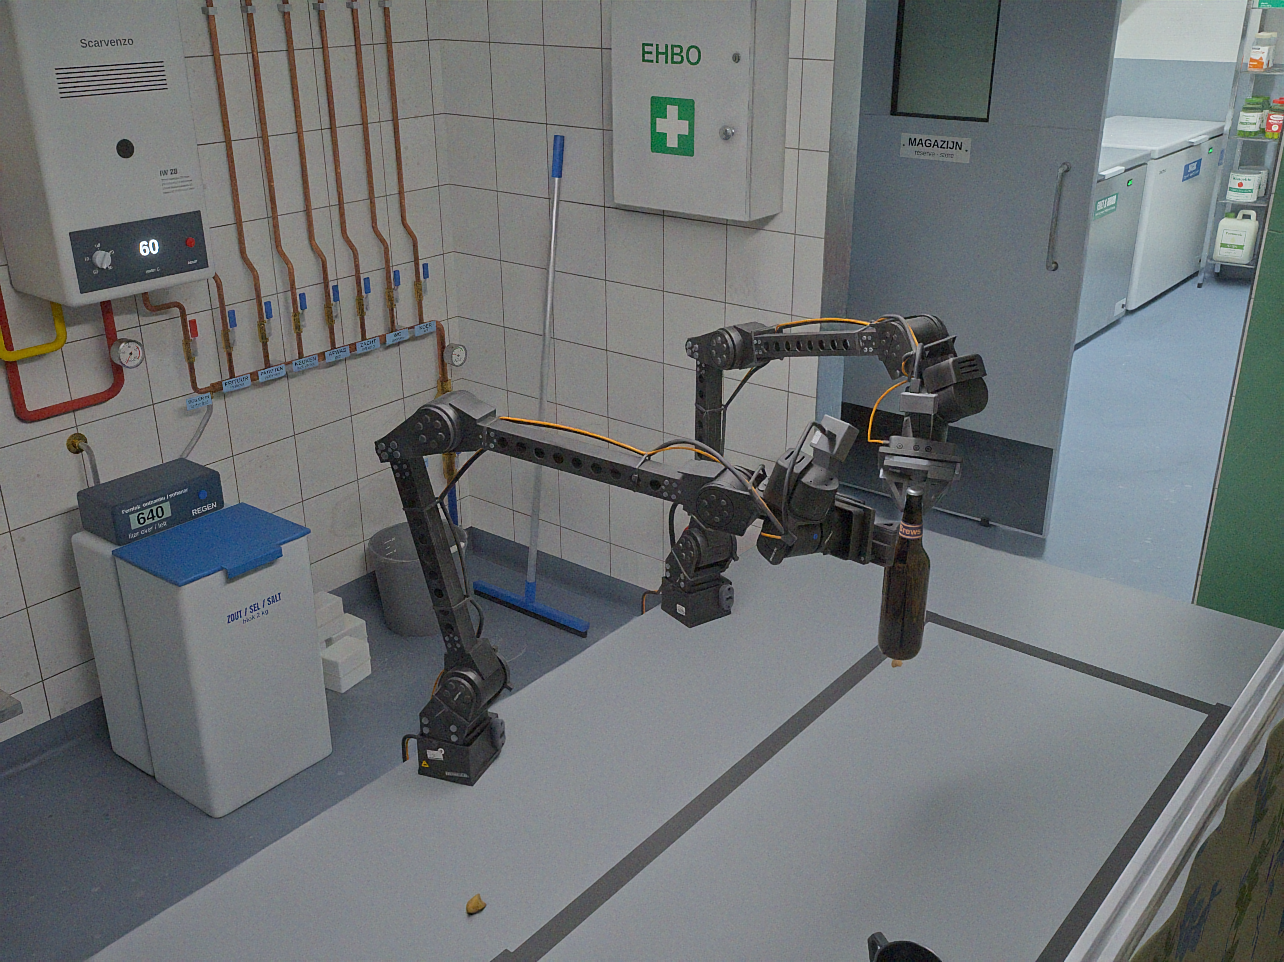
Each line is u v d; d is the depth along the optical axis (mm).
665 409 3520
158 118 2746
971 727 1982
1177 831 735
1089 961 642
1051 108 3823
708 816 1782
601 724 1994
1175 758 1906
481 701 1791
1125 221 6375
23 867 2799
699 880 1661
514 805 1807
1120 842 1729
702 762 1900
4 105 2599
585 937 1567
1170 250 7085
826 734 1965
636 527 3732
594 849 1718
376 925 1589
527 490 3980
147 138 2737
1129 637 2237
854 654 2187
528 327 3753
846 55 2910
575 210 3498
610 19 3228
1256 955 1063
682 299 3363
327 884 1659
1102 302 6402
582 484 3818
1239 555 2551
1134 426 5296
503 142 3586
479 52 3537
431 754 1852
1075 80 3756
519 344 3798
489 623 3783
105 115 2654
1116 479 4774
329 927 1587
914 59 4091
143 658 2911
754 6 2800
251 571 2839
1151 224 6710
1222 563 2585
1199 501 4582
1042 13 3756
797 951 1544
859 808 1797
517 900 1628
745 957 1535
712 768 1886
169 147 2781
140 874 2772
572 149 3437
